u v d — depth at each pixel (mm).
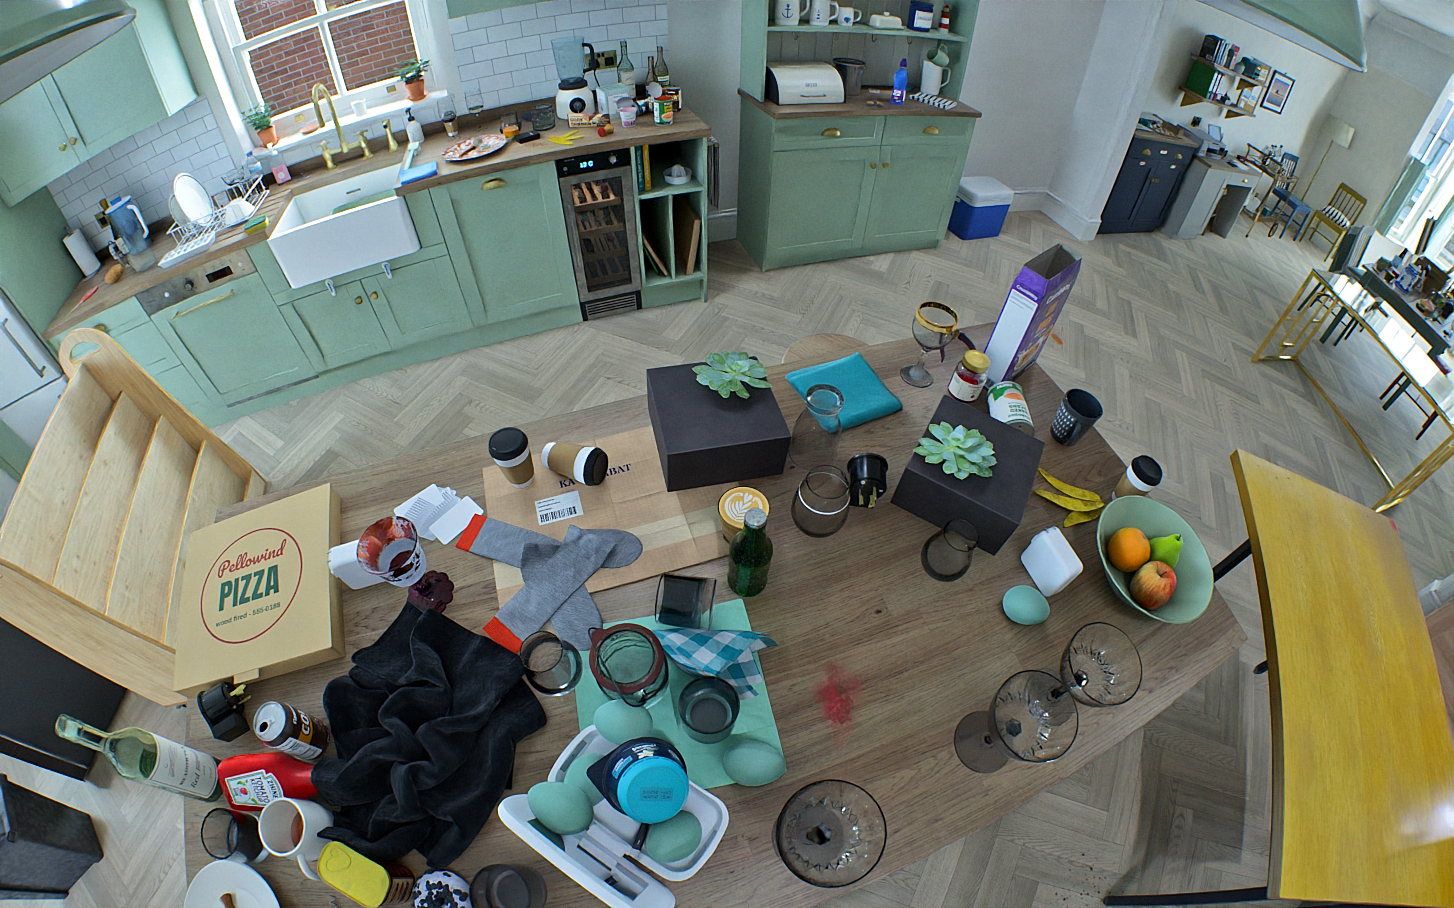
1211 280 3215
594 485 952
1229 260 3482
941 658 759
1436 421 2372
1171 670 712
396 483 961
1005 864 1242
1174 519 813
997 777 646
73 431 1175
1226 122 3288
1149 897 948
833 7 2217
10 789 833
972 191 2995
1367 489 1987
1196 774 1309
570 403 2343
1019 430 898
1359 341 2946
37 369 1487
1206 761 1329
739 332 2621
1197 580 751
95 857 1020
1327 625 870
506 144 2007
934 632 784
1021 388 1017
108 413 1366
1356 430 2278
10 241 1246
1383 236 3273
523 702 720
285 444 2228
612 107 2106
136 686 1237
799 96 2274
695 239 2487
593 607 816
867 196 2708
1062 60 2670
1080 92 2876
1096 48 2591
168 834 1172
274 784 573
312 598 765
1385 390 2559
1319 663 818
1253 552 1047
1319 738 715
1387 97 2620
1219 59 2560
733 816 636
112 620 1016
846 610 812
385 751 608
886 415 1054
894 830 615
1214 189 3189
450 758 631
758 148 2505
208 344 1958
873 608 812
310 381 2368
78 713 1209
